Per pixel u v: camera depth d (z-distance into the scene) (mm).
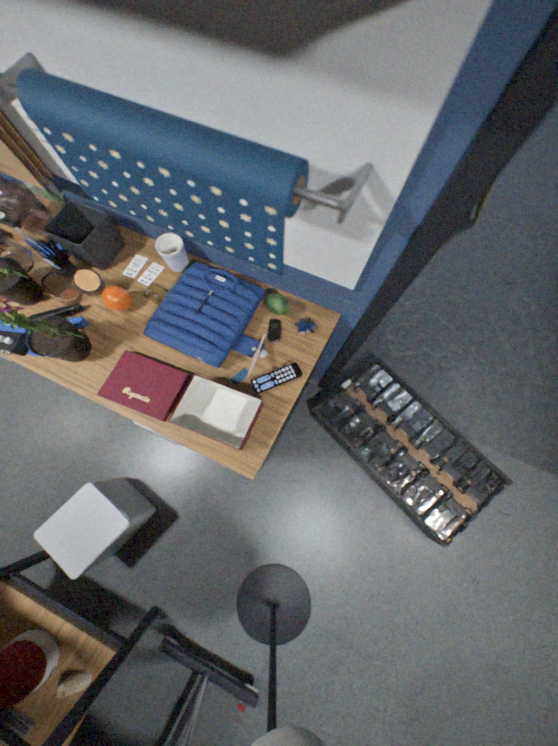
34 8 441
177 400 819
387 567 1481
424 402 1558
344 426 1547
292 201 437
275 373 817
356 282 698
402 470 1483
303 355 853
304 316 888
